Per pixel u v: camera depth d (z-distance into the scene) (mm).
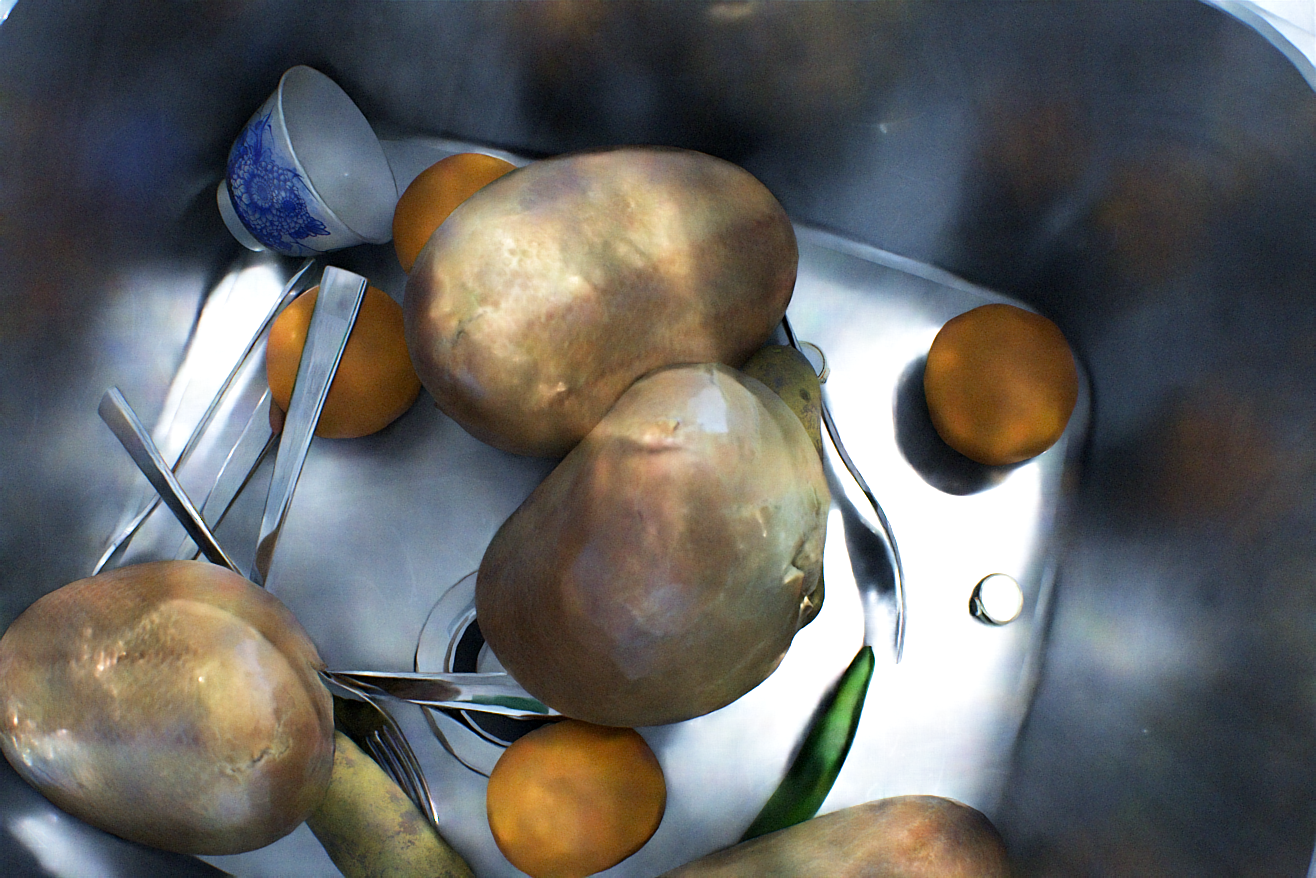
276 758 232
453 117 389
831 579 351
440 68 359
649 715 249
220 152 355
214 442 366
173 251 346
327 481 361
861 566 352
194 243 358
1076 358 372
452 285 260
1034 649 341
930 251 377
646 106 349
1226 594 227
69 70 254
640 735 311
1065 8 240
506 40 333
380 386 327
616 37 317
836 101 314
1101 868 239
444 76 363
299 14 336
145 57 289
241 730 228
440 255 266
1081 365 370
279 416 360
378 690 325
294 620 277
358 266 387
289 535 355
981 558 352
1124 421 329
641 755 294
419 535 355
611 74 337
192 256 360
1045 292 370
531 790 277
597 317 278
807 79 309
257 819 238
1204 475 258
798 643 344
